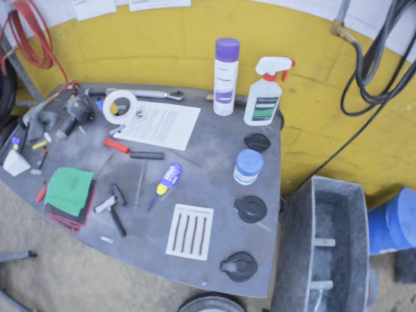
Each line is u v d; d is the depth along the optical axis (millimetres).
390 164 707
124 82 701
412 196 684
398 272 823
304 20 362
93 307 801
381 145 630
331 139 710
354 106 533
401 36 257
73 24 453
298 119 674
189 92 640
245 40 465
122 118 534
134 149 496
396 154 634
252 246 358
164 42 518
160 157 462
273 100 465
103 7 402
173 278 317
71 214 366
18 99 980
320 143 752
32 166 450
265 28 418
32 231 1033
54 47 544
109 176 445
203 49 521
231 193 428
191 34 481
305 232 702
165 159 479
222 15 412
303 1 318
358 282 527
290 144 813
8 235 943
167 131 532
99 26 470
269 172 461
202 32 470
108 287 909
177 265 333
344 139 684
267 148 488
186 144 506
